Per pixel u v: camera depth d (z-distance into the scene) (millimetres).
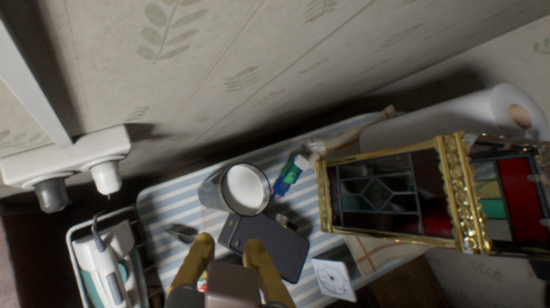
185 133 525
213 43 195
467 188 336
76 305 906
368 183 474
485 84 780
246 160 585
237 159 583
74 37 136
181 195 542
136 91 233
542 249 365
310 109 902
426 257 1067
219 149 1278
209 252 254
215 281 157
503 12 437
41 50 137
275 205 569
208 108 387
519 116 444
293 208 574
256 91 385
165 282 495
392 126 574
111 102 238
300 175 597
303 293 531
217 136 750
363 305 1057
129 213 1345
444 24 379
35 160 283
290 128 1547
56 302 693
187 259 242
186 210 536
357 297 1074
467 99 462
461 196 340
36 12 113
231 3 154
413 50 493
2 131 219
